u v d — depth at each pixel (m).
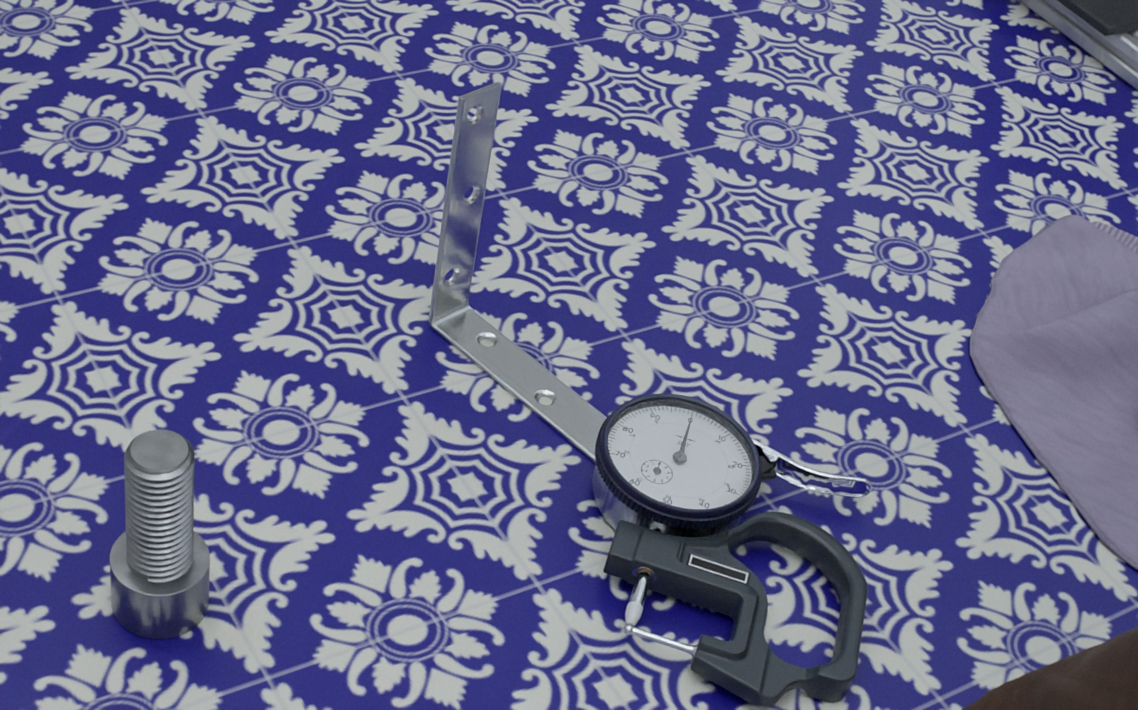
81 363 0.605
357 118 0.746
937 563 0.593
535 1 0.845
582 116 0.773
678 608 0.561
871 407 0.651
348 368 0.624
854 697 0.543
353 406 0.610
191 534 0.509
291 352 0.626
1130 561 0.606
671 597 0.564
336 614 0.538
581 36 0.826
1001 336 0.681
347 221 0.690
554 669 0.534
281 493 0.573
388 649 0.530
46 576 0.531
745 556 0.583
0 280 0.632
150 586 0.509
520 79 0.789
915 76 0.846
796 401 0.647
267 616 0.533
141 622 0.515
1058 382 0.671
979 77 0.856
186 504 0.497
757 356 0.664
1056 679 0.500
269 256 0.666
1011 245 0.747
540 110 0.772
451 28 0.814
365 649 0.529
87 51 0.756
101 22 0.775
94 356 0.609
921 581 0.586
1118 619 0.585
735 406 0.640
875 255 0.726
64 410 0.587
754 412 0.639
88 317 0.624
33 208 0.667
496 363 0.635
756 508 0.601
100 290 0.636
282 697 0.510
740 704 0.534
